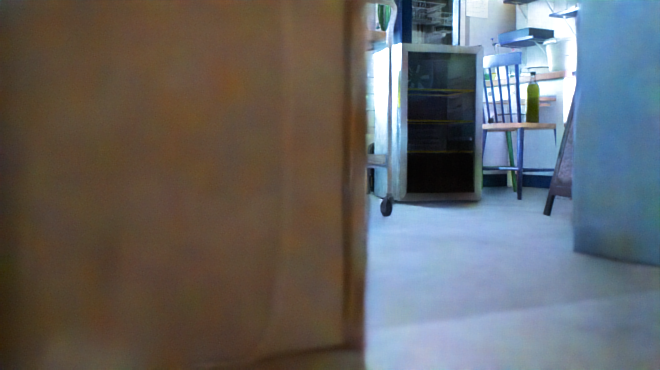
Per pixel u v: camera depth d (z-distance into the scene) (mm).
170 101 863
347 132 974
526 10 5291
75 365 247
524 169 3942
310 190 960
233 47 897
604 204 1821
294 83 940
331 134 970
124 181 253
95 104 246
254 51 911
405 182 3627
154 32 849
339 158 978
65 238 243
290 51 934
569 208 3365
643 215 1714
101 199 248
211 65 885
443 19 6536
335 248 983
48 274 241
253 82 912
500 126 4038
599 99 1827
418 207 3399
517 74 3883
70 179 243
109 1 246
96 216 248
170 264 874
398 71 3613
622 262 1744
